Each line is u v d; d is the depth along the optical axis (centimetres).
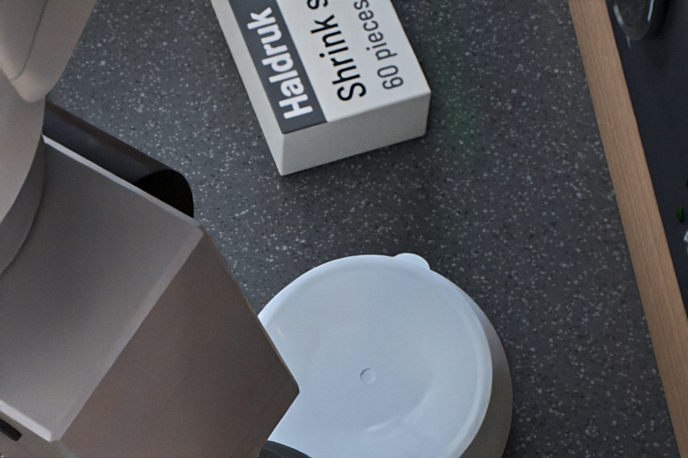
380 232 92.9
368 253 92.5
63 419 37.8
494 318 90.6
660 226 86.1
